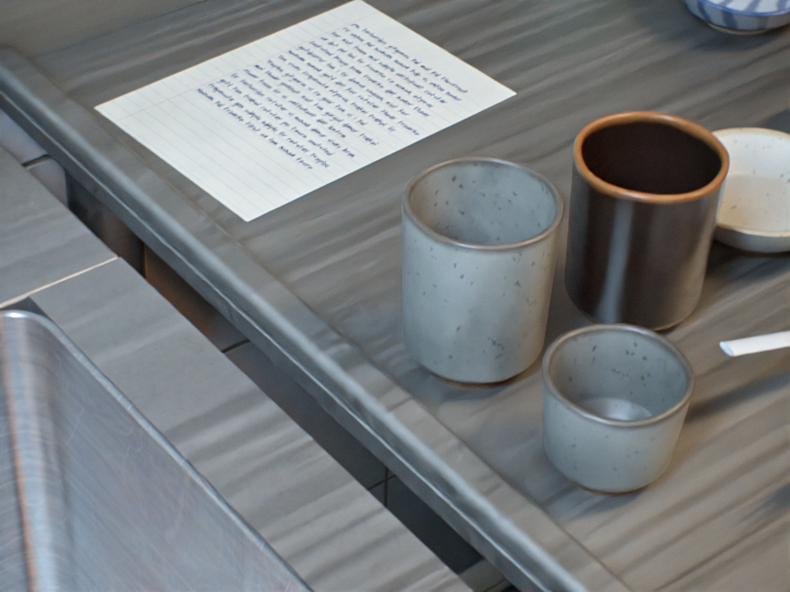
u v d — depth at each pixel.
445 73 0.988
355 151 0.928
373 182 0.908
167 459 0.759
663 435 0.716
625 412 0.765
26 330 0.826
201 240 0.844
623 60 1.005
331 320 0.825
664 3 1.055
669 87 0.986
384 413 0.759
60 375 0.824
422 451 0.743
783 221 0.875
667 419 0.710
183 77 0.976
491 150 0.934
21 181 0.899
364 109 0.958
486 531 0.727
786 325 0.833
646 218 0.770
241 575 0.741
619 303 0.802
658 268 0.787
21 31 0.972
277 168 0.914
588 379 0.759
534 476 0.752
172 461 0.756
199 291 0.854
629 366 0.756
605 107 0.968
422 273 0.755
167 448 0.757
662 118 0.812
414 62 0.996
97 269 0.848
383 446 0.765
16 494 0.887
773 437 0.775
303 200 0.895
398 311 0.831
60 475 0.873
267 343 0.817
